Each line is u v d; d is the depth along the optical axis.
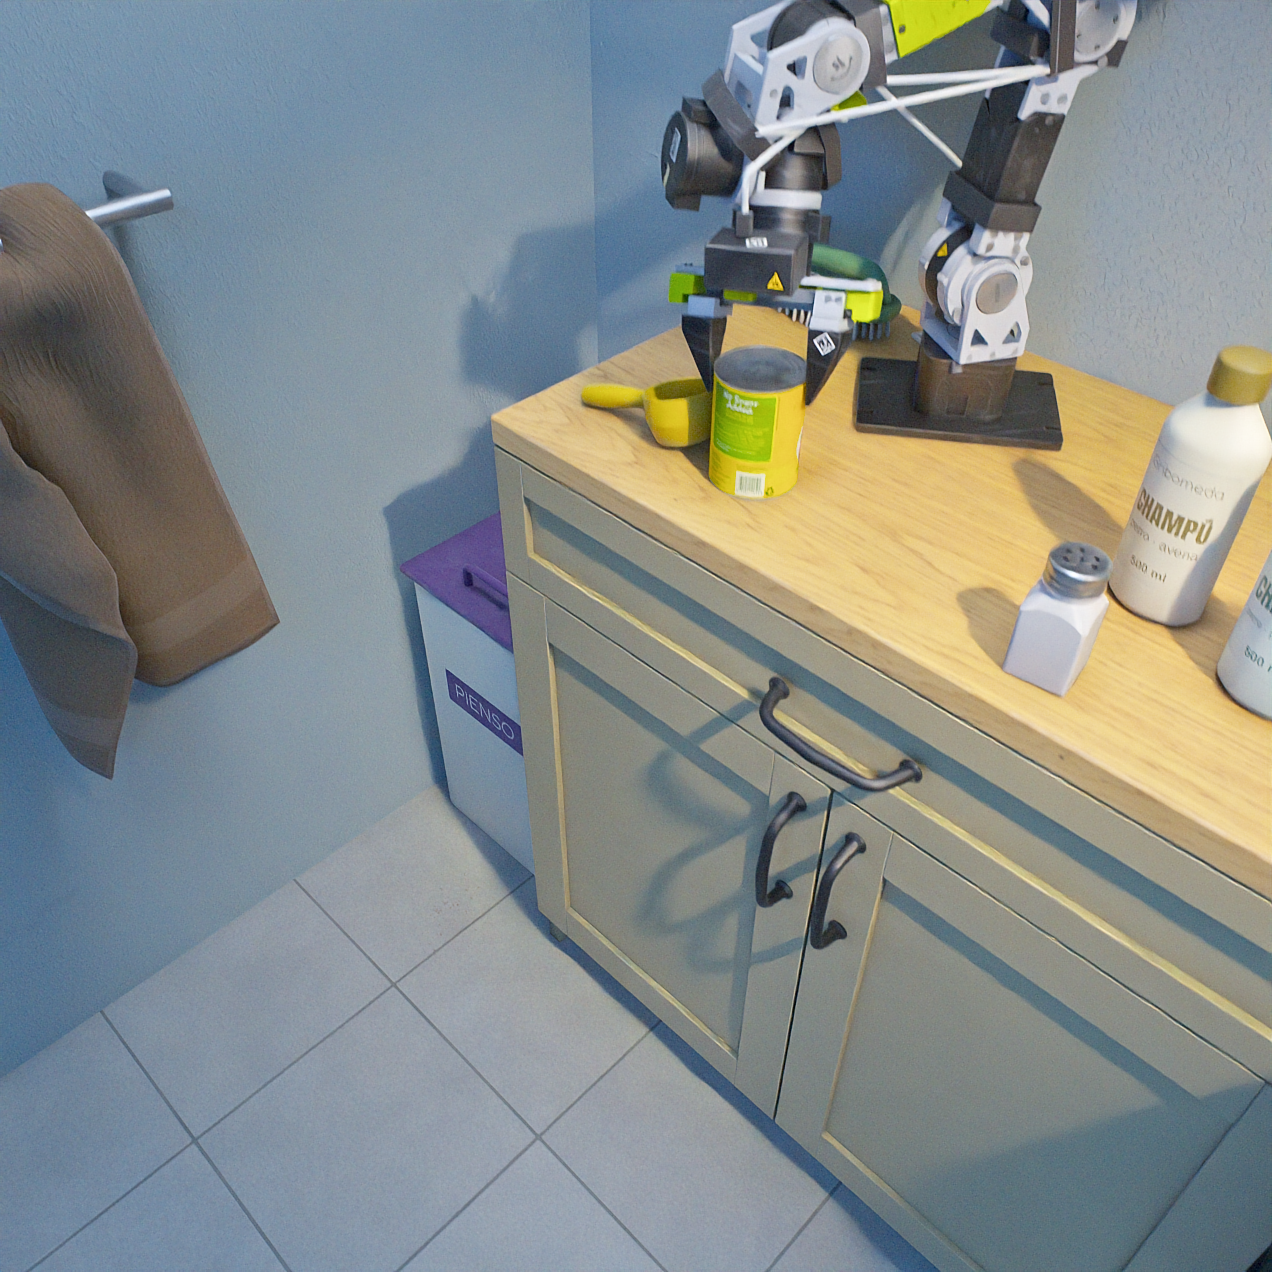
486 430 1.542
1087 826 0.761
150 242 1.095
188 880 1.541
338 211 1.224
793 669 0.917
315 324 1.270
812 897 1.051
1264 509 0.935
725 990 1.286
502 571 1.488
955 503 0.941
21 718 1.240
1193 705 0.766
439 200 1.310
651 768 1.162
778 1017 1.209
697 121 0.810
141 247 1.091
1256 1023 0.746
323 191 1.200
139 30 1.001
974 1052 0.995
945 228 0.958
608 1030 1.518
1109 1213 0.968
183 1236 1.327
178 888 1.535
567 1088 1.458
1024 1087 0.967
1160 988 0.785
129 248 1.083
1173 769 0.724
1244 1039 0.753
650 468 0.979
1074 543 0.742
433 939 1.622
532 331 1.516
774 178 0.842
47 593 1.005
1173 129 0.951
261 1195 1.360
